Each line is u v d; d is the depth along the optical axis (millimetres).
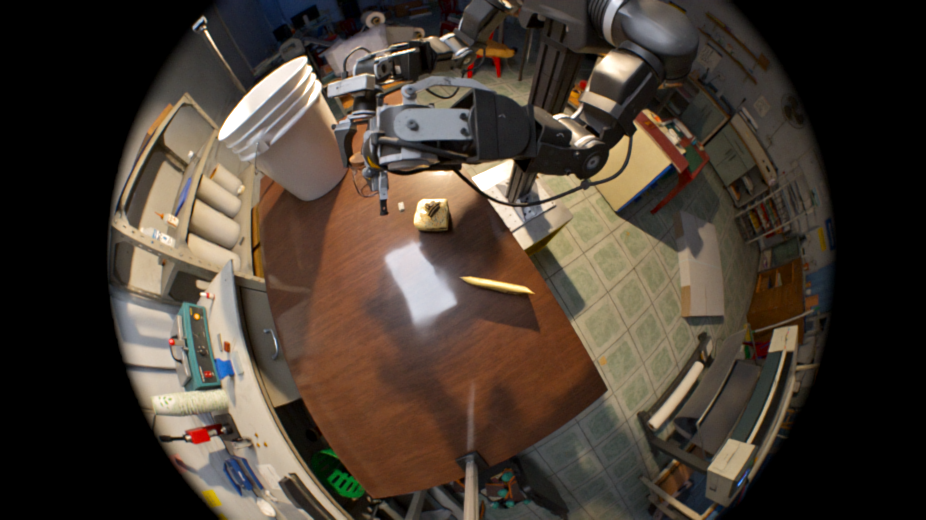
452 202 547
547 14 173
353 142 624
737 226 1316
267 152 315
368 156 216
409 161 171
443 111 152
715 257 1115
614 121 189
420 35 1259
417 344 450
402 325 462
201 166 378
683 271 1153
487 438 385
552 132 183
